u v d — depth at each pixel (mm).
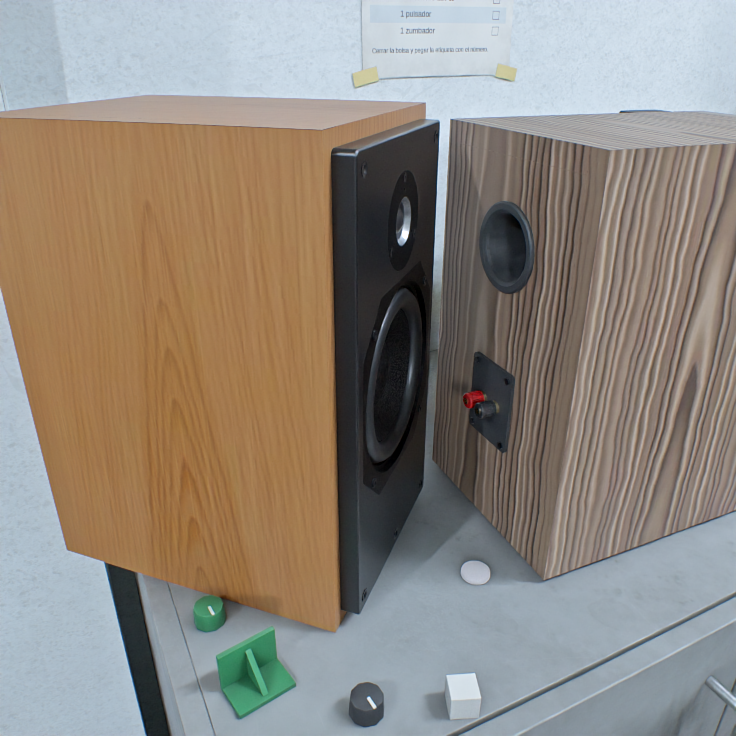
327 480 445
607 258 434
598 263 433
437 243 909
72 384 493
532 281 495
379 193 401
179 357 445
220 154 372
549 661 482
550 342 488
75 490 545
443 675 472
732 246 480
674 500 583
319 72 746
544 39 857
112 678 766
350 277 388
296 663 480
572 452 499
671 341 494
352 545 477
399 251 458
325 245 374
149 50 661
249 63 709
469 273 576
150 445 491
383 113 429
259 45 706
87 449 518
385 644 496
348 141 382
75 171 412
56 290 459
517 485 563
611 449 517
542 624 514
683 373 516
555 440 503
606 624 513
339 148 362
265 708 447
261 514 480
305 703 451
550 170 454
